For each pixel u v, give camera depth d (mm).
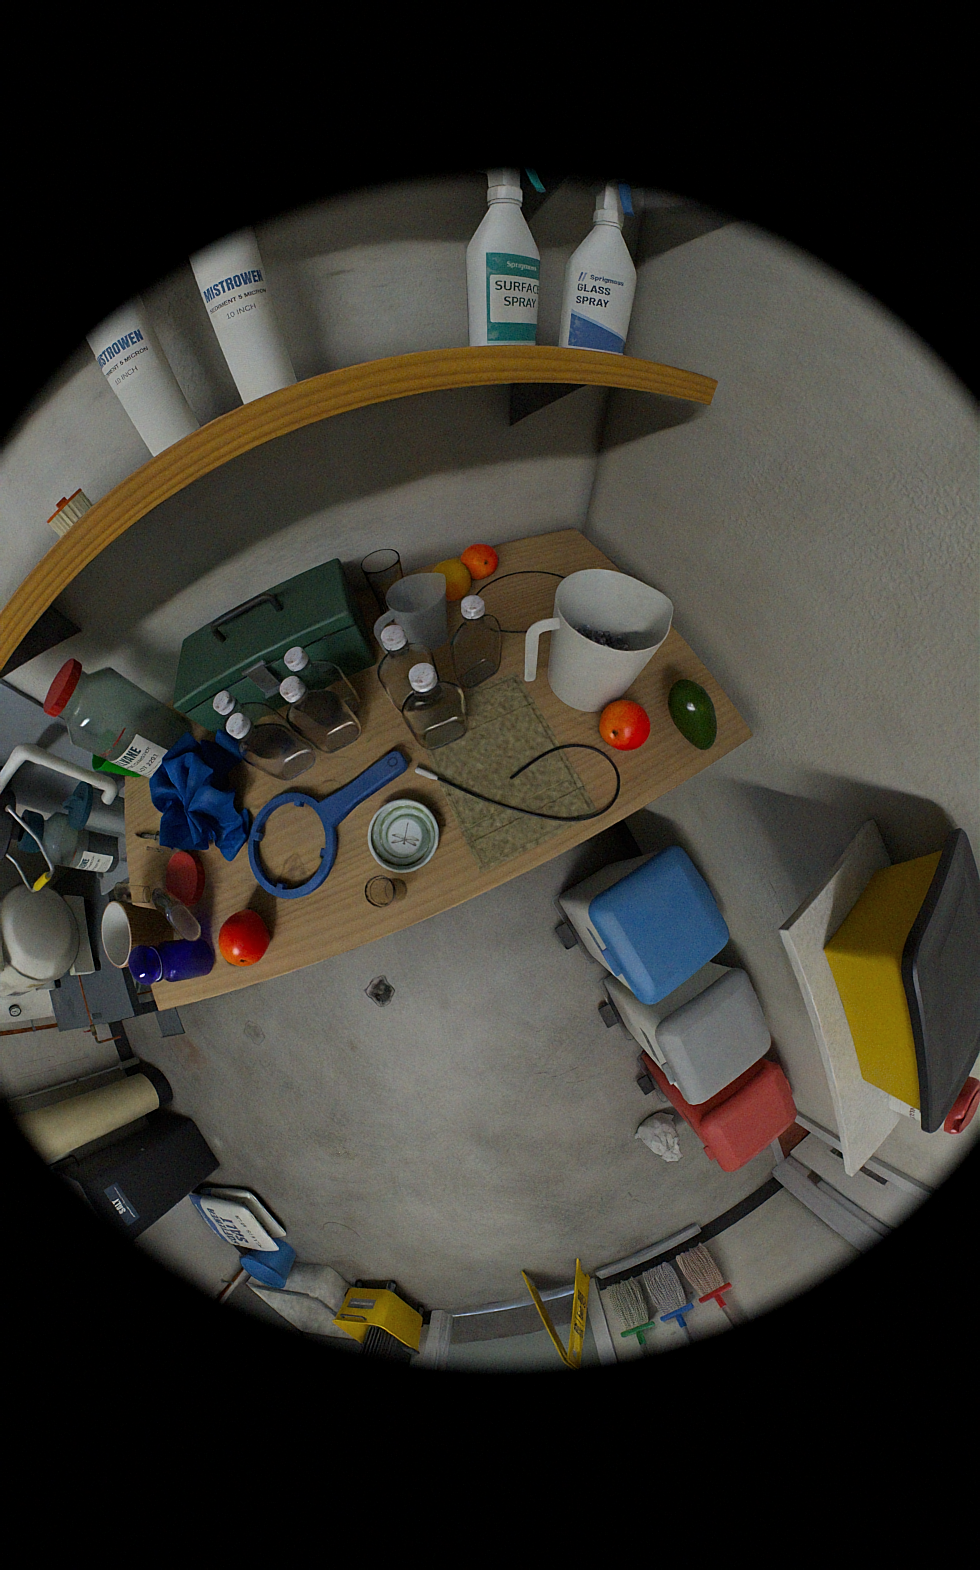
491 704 488
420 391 164
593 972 1140
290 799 425
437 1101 943
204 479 244
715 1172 720
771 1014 658
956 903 135
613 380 190
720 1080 540
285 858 413
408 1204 708
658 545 511
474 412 346
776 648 396
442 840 427
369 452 347
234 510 312
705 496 362
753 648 439
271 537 388
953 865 147
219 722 437
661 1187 724
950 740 177
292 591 417
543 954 1167
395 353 219
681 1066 571
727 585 425
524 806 438
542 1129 898
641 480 447
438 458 404
